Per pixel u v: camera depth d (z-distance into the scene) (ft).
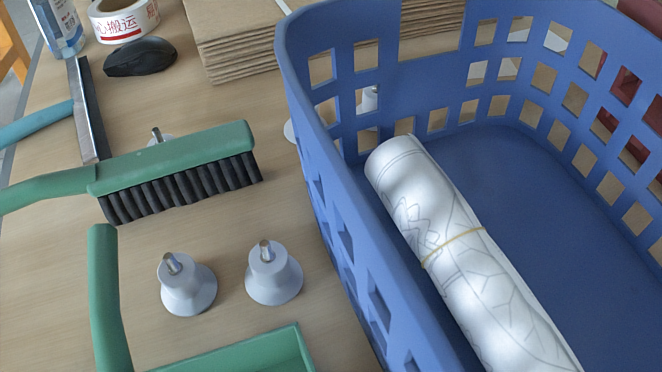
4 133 1.365
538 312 0.799
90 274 0.840
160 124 1.478
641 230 1.163
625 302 0.996
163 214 1.212
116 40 1.867
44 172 1.325
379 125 1.269
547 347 0.752
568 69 1.195
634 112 1.019
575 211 1.205
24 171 1.329
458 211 0.981
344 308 1.026
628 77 1.667
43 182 0.962
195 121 1.485
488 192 1.256
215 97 1.576
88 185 1.009
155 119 1.497
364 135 1.432
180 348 0.947
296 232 1.175
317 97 1.081
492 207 1.218
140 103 1.563
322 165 0.686
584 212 1.202
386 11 1.000
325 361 0.937
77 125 1.400
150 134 1.443
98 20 1.779
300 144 0.927
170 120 1.491
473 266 0.885
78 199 1.246
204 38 1.475
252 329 0.987
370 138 1.423
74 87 1.561
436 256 0.950
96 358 0.725
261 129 1.453
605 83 1.087
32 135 1.457
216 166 1.142
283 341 0.822
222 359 0.777
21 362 0.886
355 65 1.710
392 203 1.077
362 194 0.551
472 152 1.369
